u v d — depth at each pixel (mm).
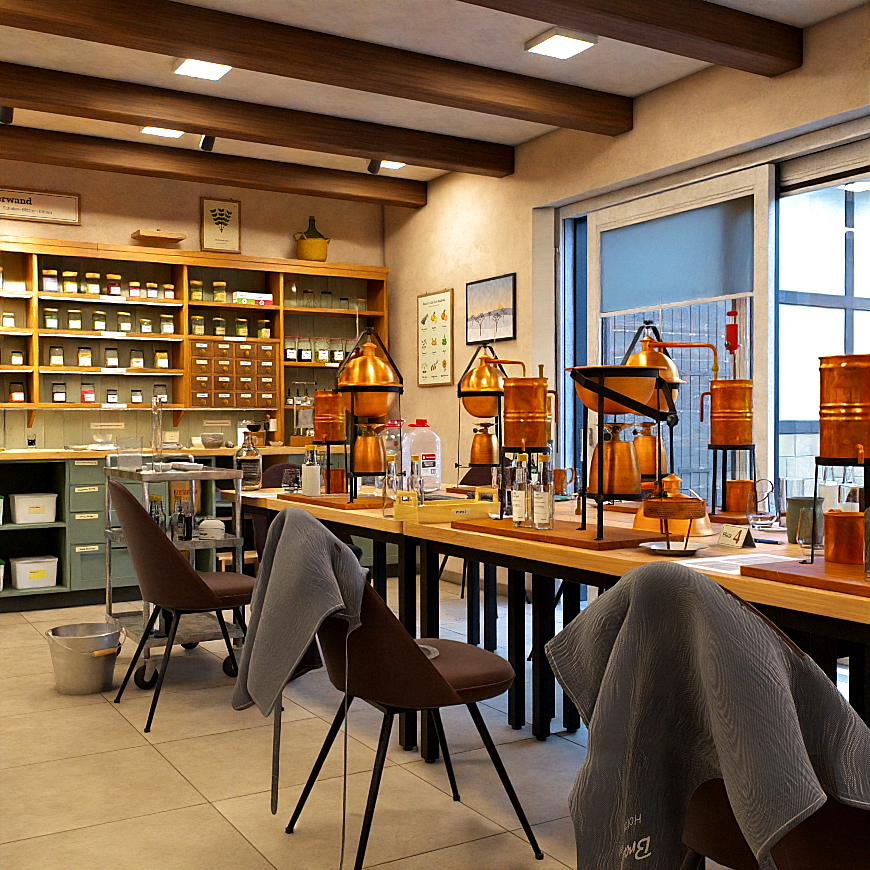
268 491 4589
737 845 1447
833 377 1981
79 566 5847
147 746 3338
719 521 3084
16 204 6193
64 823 2697
